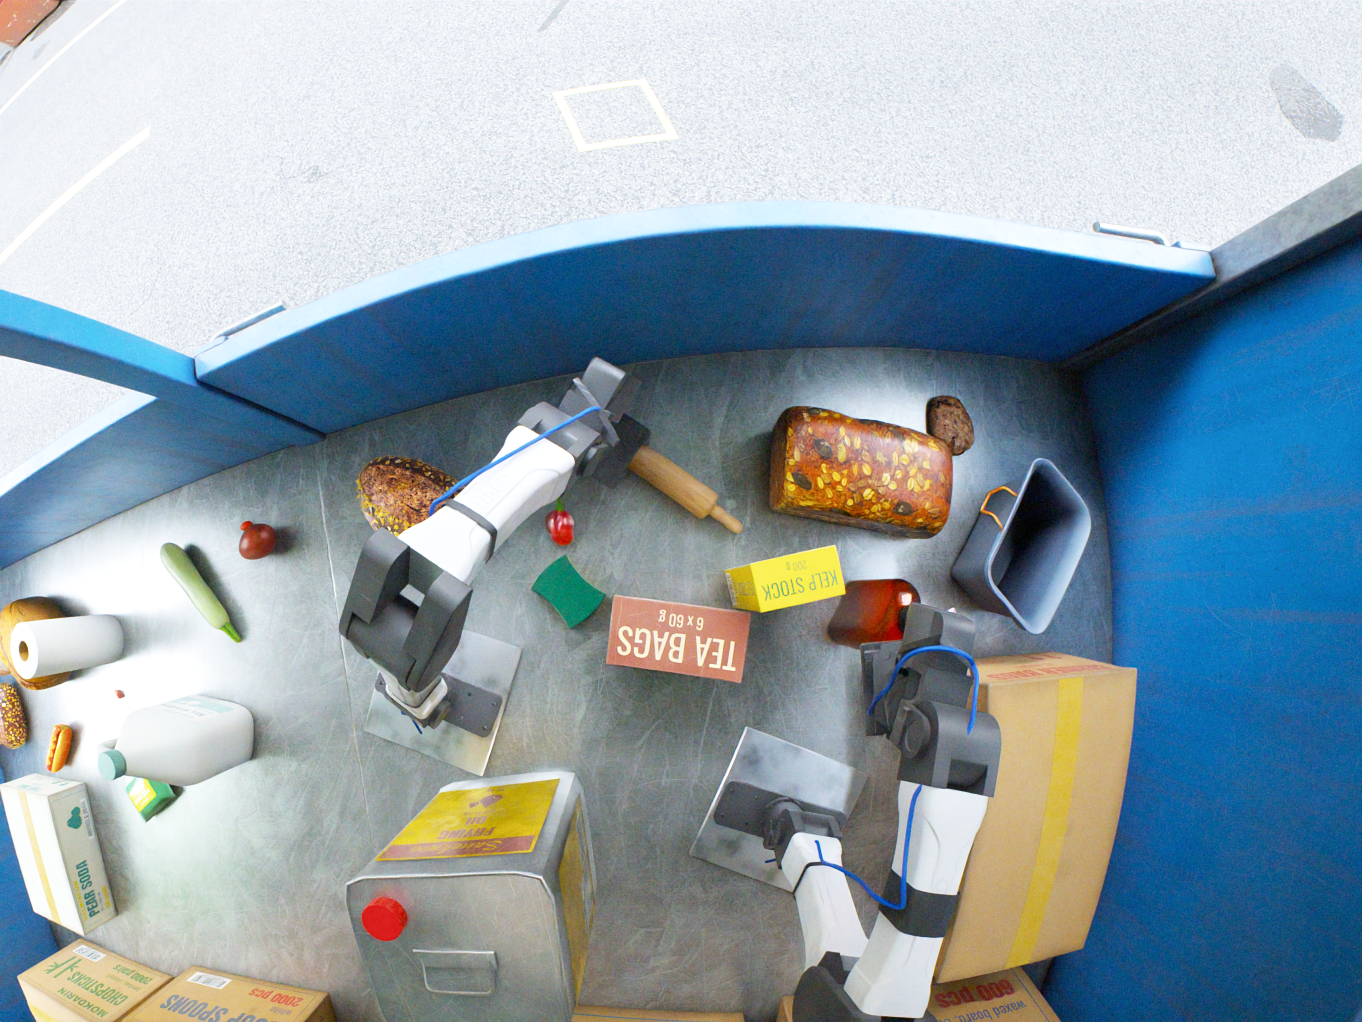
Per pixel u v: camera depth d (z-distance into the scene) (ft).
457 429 2.512
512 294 1.516
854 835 2.055
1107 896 1.102
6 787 4.236
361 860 3.249
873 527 1.713
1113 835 0.924
